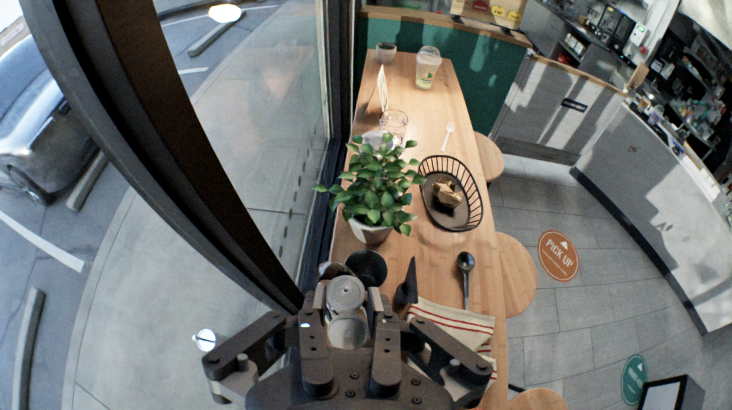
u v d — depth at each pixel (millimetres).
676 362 947
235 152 1959
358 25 1200
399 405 57
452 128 827
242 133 2084
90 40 87
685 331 1082
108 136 150
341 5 922
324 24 999
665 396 662
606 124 1466
